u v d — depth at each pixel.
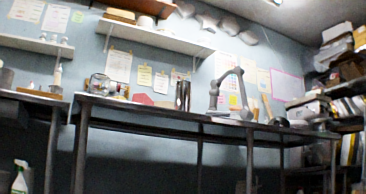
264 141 2.370
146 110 1.286
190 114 1.392
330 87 2.813
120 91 2.133
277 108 2.912
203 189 2.240
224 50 2.760
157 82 2.306
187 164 2.236
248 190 1.496
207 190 2.255
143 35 2.196
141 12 2.409
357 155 2.322
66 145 1.823
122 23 2.034
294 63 3.287
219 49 2.732
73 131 1.876
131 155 2.038
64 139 1.828
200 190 2.040
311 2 2.602
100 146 1.944
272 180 2.621
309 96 2.560
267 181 2.587
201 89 2.498
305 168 2.401
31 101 1.232
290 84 3.126
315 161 2.358
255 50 2.986
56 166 1.746
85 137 1.158
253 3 2.763
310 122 2.631
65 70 1.959
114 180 1.922
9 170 1.565
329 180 2.090
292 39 3.416
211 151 2.376
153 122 1.714
